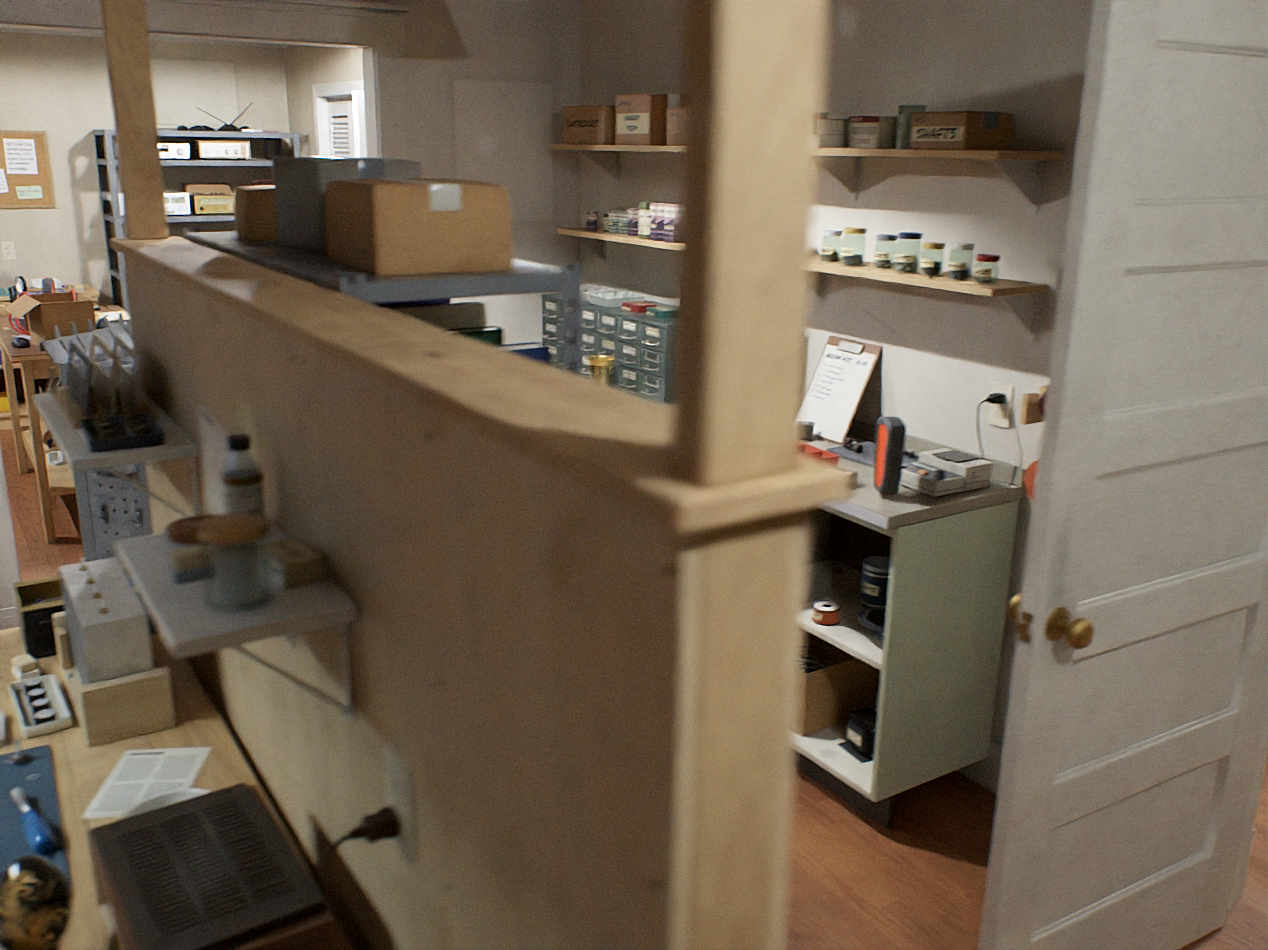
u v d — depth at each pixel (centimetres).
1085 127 174.5
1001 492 290.6
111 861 136.4
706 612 70.3
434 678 108.9
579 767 84.8
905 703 290.7
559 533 82.1
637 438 78.9
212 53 751.1
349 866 146.1
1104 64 170.3
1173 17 175.2
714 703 72.7
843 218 338.1
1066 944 228.8
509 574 90.6
